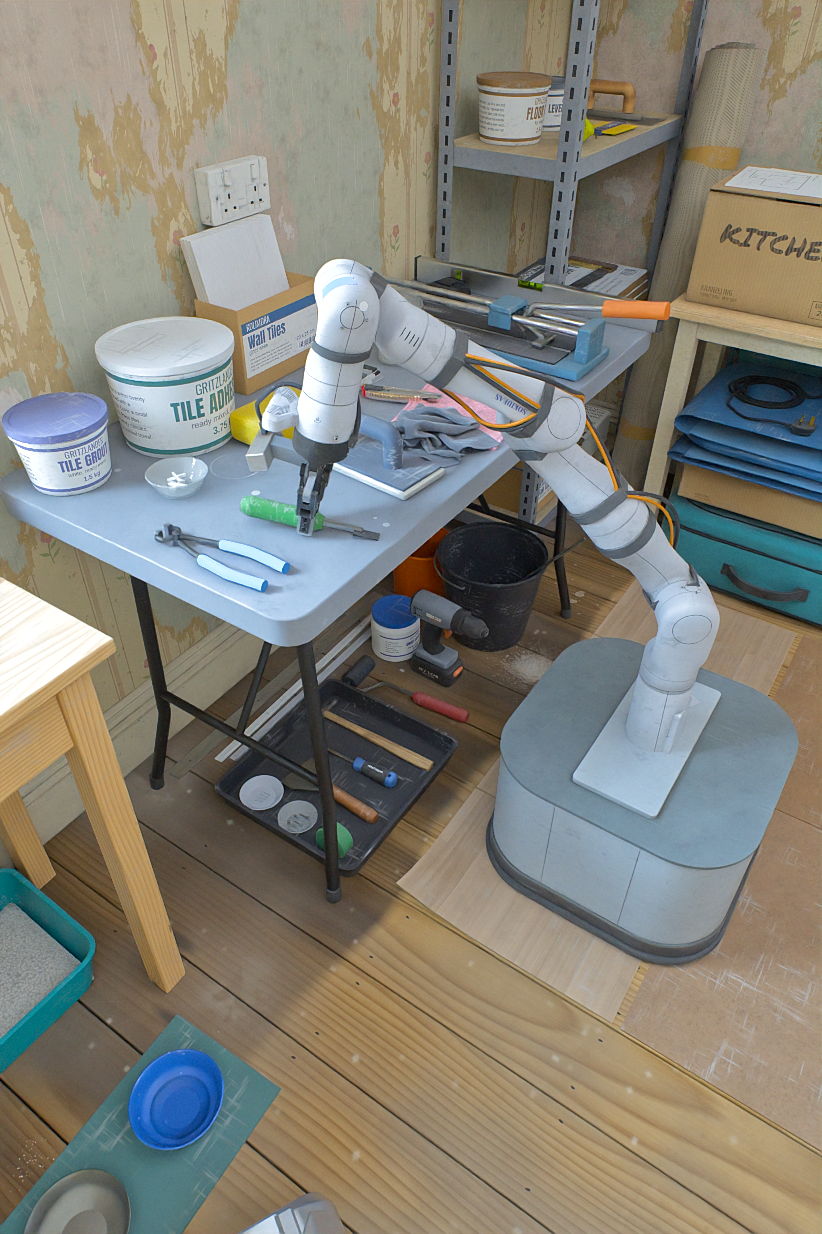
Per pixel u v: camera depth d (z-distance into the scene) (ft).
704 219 6.307
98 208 4.261
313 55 5.093
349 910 5.175
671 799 4.625
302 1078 4.419
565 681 5.343
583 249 8.628
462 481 4.231
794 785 5.948
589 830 4.569
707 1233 3.909
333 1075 4.433
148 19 4.119
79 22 3.844
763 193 6.032
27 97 3.770
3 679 3.097
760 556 7.218
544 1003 4.738
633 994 4.782
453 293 5.642
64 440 3.868
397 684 6.722
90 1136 4.191
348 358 3.199
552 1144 4.189
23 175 3.881
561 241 6.180
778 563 7.159
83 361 4.512
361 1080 4.415
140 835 4.002
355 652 7.013
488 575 7.370
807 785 5.949
